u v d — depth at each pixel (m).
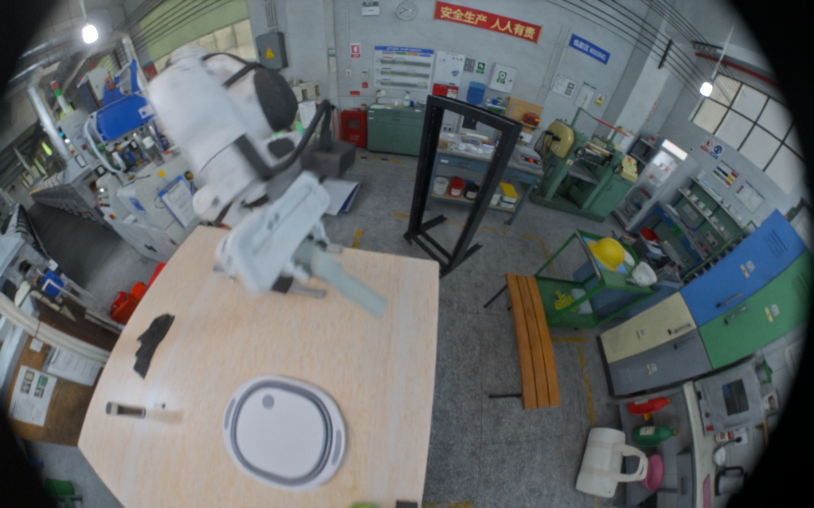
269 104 0.216
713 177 1.040
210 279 0.713
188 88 0.115
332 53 2.300
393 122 2.881
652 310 0.892
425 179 1.591
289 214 0.249
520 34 1.786
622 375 0.999
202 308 0.627
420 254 1.970
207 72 0.128
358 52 2.387
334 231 2.104
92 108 0.435
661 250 0.994
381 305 0.347
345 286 0.321
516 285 1.289
